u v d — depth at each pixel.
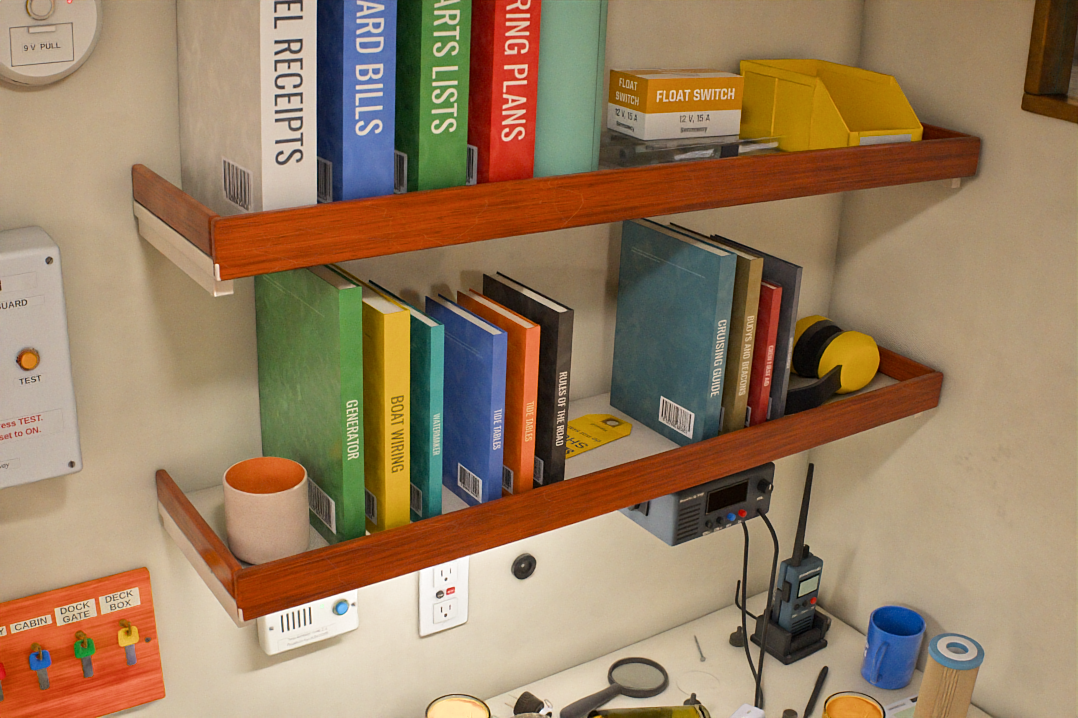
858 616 1.796
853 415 1.465
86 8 0.971
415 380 1.138
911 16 1.510
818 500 1.828
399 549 1.120
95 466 1.161
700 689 1.639
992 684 1.595
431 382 1.114
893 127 1.433
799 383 1.590
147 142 1.082
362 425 1.085
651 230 1.366
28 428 1.020
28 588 1.159
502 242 1.361
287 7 0.900
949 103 1.490
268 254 0.940
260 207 0.953
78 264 1.083
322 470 1.131
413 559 1.134
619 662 1.673
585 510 1.245
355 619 1.384
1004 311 1.482
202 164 1.056
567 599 1.626
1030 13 1.360
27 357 0.992
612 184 1.119
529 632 1.605
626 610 1.705
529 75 1.052
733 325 1.350
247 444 1.257
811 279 1.694
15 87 0.992
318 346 1.083
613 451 1.374
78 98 1.029
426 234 1.020
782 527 1.856
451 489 1.265
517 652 1.605
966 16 1.439
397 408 1.102
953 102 1.484
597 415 1.461
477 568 1.510
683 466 1.311
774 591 1.824
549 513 1.217
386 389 1.087
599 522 1.610
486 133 1.055
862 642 1.755
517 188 1.058
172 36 1.061
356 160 0.983
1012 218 1.445
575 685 1.637
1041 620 1.509
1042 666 1.518
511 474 1.232
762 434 1.372
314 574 1.072
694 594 1.784
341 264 1.250
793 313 1.379
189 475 1.228
